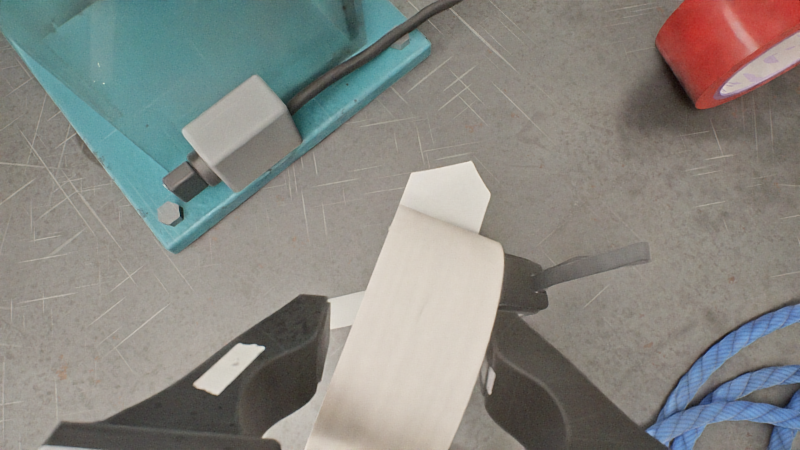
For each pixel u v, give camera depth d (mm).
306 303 169
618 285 327
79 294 339
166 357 327
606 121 354
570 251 334
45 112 371
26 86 377
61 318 336
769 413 288
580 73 363
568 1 377
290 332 155
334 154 356
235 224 346
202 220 333
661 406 310
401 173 351
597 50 367
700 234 333
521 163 349
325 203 347
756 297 323
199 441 108
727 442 304
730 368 313
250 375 139
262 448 107
